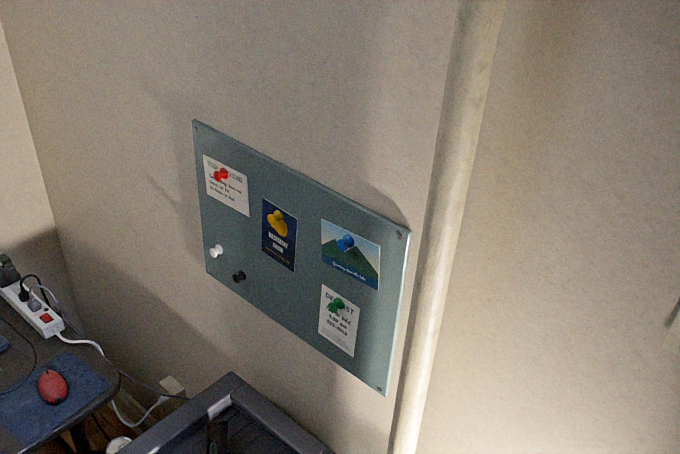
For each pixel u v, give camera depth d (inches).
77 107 60.58
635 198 27.58
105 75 54.31
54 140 67.69
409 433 41.08
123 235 66.19
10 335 63.32
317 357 50.77
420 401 39.36
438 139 29.20
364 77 34.99
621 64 25.60
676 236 27.08
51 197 75.61
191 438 53.16
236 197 47.79
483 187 32.77
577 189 29.25
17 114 69.25
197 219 54.27
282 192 43.74
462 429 42.35
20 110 69.31
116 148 58.77
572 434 35.92
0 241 74.21
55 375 57.78
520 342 35.60
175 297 64.10
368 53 34.09
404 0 31.16
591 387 33.59
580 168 28.71
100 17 50.84
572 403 34.95
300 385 54.58
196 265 58.03
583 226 29.86
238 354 60.04
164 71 47.99
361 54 34.44
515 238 32.79
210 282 57.61
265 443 53.15
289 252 46.19
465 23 25.57
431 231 31.70
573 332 32.86
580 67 26.76
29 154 72.29
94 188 66.03
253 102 42.43
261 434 53.85
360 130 36.92
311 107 38.86
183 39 44.66
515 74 28.89
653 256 28.16
